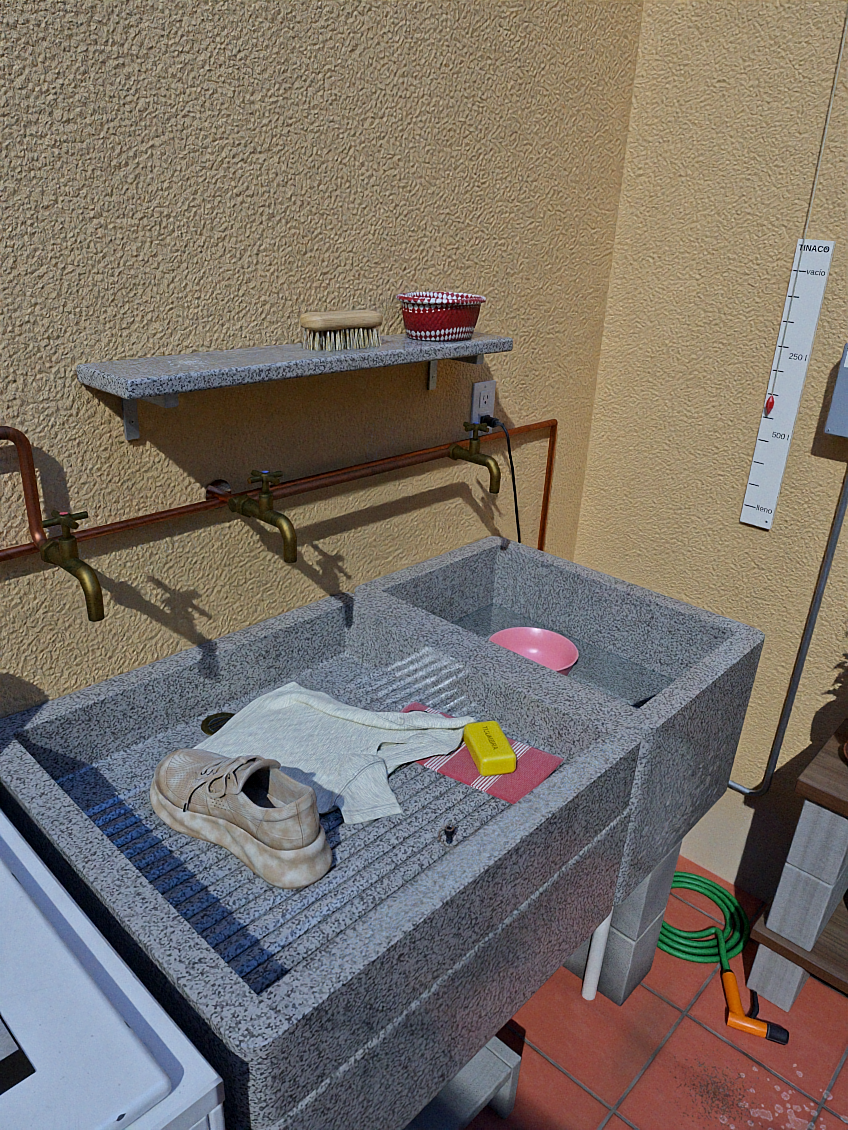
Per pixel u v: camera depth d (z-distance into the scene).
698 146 1.664
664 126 1.700
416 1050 0.907
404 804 1.097
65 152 0.940
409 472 1.573
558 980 1.794
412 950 0.824
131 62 0.962
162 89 1.000
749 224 1.637
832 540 1.670
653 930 1.731
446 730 1.244
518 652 1.613
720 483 1.830
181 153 1.044
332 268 1.284
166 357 1.098
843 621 1.719
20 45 0.870
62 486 1.067
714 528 1.869
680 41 1.630
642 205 1.781
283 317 1.245
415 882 0.866
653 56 1.675
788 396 1.662
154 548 1.202
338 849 1.012
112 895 0.826
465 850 0.914
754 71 1.551
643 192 1.772
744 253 1.659
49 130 0.920
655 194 1.754
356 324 1.227
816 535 1.712
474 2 1.325
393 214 1.342
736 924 1.945
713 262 1.708
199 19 1.005
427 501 1.641
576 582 1.672
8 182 0.906
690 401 1.828
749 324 1.692
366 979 0.774
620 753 1.098
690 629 1.516
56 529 1.080
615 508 2.040
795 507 1.727
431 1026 0.916
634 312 1.864
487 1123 1.492
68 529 0.965
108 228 1.006
